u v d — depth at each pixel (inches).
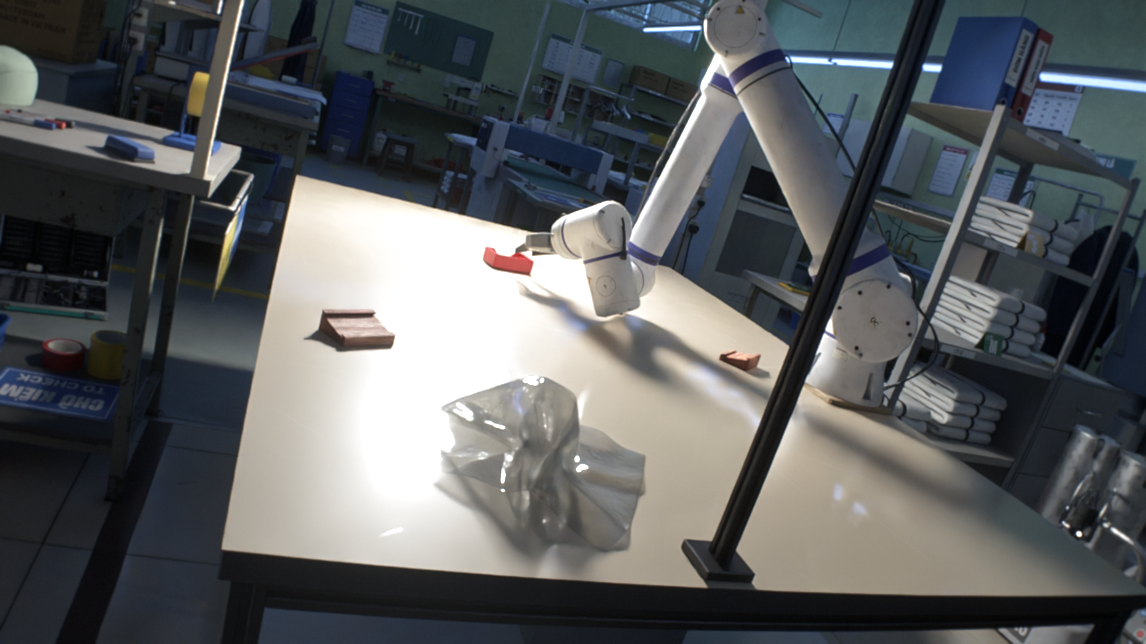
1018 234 96.53
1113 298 164.63
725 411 51.85
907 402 99.83
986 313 98.89
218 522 69.43
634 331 65.86
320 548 24.30
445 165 271.75
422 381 40.65
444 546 26.66
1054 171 215.77
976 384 108.03
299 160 132.34
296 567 23.60
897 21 291.99
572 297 71.21
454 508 29.34
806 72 343.94
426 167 343.55
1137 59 194.41
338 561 24.03
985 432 106.29
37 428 62.89
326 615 49.64
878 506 43.10
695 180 65.50
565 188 198.42
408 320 49.84
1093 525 81.14
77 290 106.49
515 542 28.34
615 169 398.69
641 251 67.23
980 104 89.41
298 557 23.55
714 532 33.99
